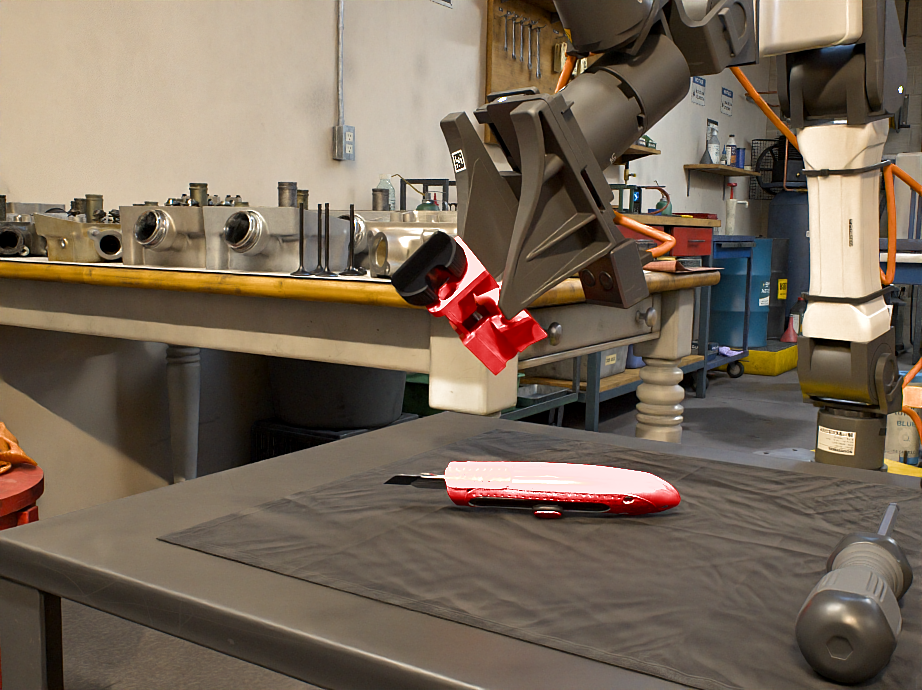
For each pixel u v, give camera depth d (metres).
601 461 0.703
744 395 5.030
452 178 3.782
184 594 0.437
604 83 0.604
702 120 6.171
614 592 0.447
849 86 0.819
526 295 0.578
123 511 0.561
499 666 0.371
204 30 2.673
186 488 0.612
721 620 0.417
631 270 0.633
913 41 6.807
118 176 2.473
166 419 2.669
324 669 0.392
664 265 1.657
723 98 6.483
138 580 0.454
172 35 2.582
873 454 0.914
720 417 4.411
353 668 0.384
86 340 2.432
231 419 2.879
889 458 2.928
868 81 0.807
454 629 0.404
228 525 0.534
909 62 6.832
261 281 1.312
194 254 1.466
